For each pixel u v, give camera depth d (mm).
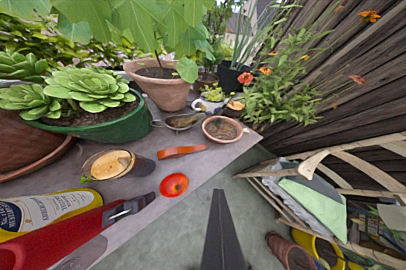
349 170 729
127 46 392
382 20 347
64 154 259
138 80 257
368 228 724
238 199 882
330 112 609
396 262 354
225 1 326
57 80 154
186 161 299
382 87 443
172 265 602
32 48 265
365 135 565
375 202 695
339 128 624
